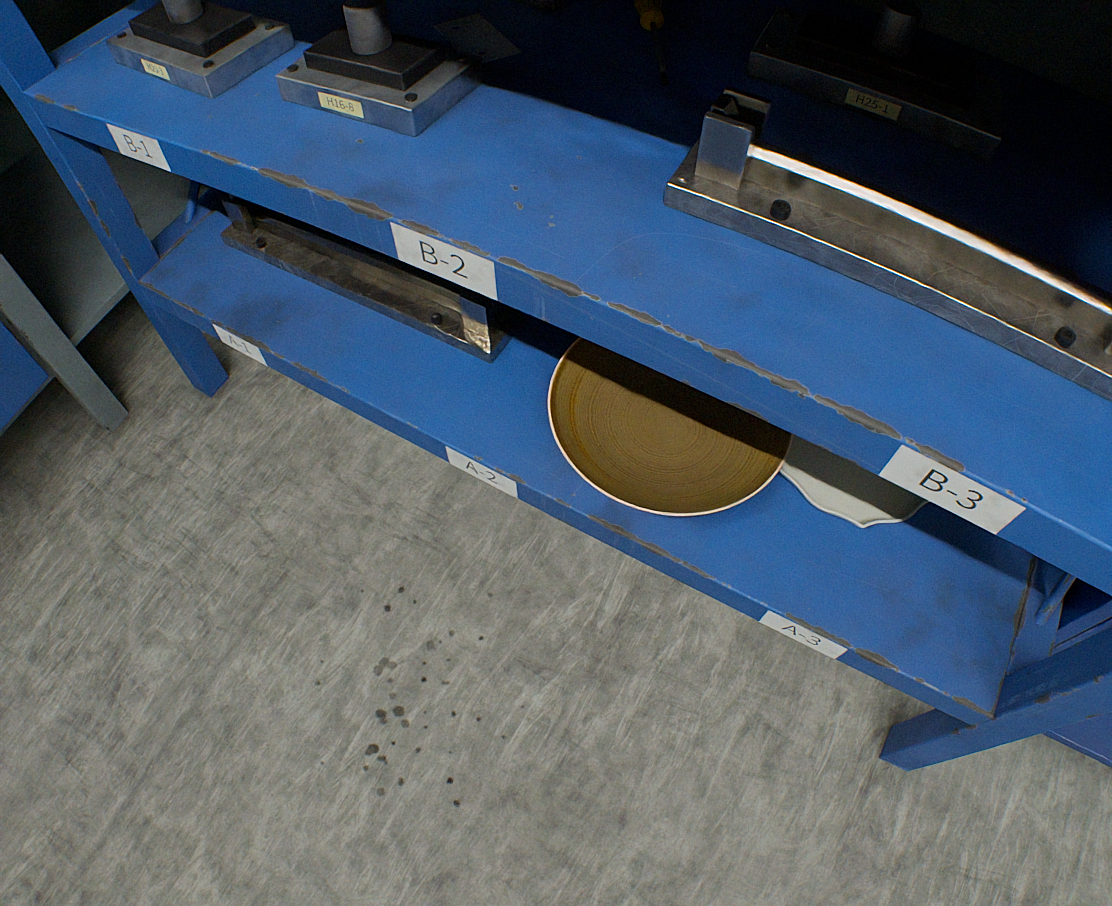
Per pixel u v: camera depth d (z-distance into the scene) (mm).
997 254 429
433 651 963
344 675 943
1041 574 701
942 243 445
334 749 892
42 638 945
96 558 1015
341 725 908
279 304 877
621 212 500
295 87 559
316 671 944
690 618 990
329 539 1042
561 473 760
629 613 993
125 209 829
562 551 1038
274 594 998
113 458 1106
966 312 441
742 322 450
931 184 533
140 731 887
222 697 919
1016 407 422
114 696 909
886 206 448
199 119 574
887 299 465
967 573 704
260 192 554
